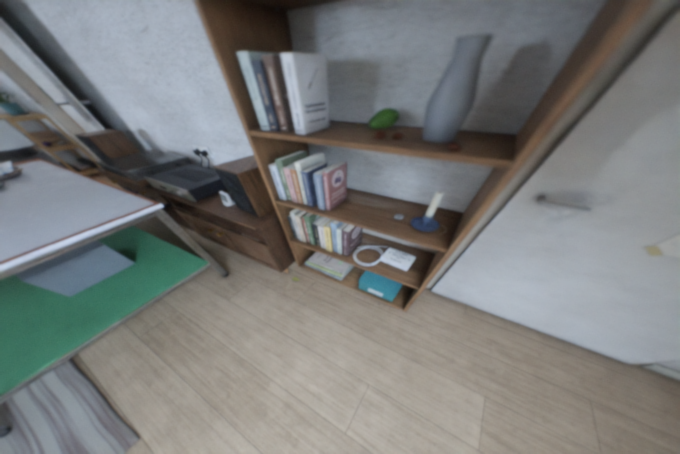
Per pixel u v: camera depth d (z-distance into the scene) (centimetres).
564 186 52.7
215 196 109.2
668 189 44.4
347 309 112.1
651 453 68.3
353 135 53.4
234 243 124.3
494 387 83.3
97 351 97.5
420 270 88.6
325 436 73.1
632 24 21.6
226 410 79.3
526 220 63.6
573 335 91.2
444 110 40.5
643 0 20.4
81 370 91.2
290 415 77.8
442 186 70.4
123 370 90.9
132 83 111.0
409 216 72.4
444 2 41.2
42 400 82.4
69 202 84.4
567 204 55.3
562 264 68.7
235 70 50.9
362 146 47.0
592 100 41.5
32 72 134.9
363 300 116.4
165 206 184.5
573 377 85.5
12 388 70.4
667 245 51.6
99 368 91.7
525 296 87.4
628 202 49.1
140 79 105.3
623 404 78.3
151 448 71.6
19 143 138.8
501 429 73.6
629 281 62.6
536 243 67.6
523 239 68.7
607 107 40.1
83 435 73.9
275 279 129.6
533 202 58.9
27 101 223.1
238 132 100.2
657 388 82.0
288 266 125.6
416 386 84.1
